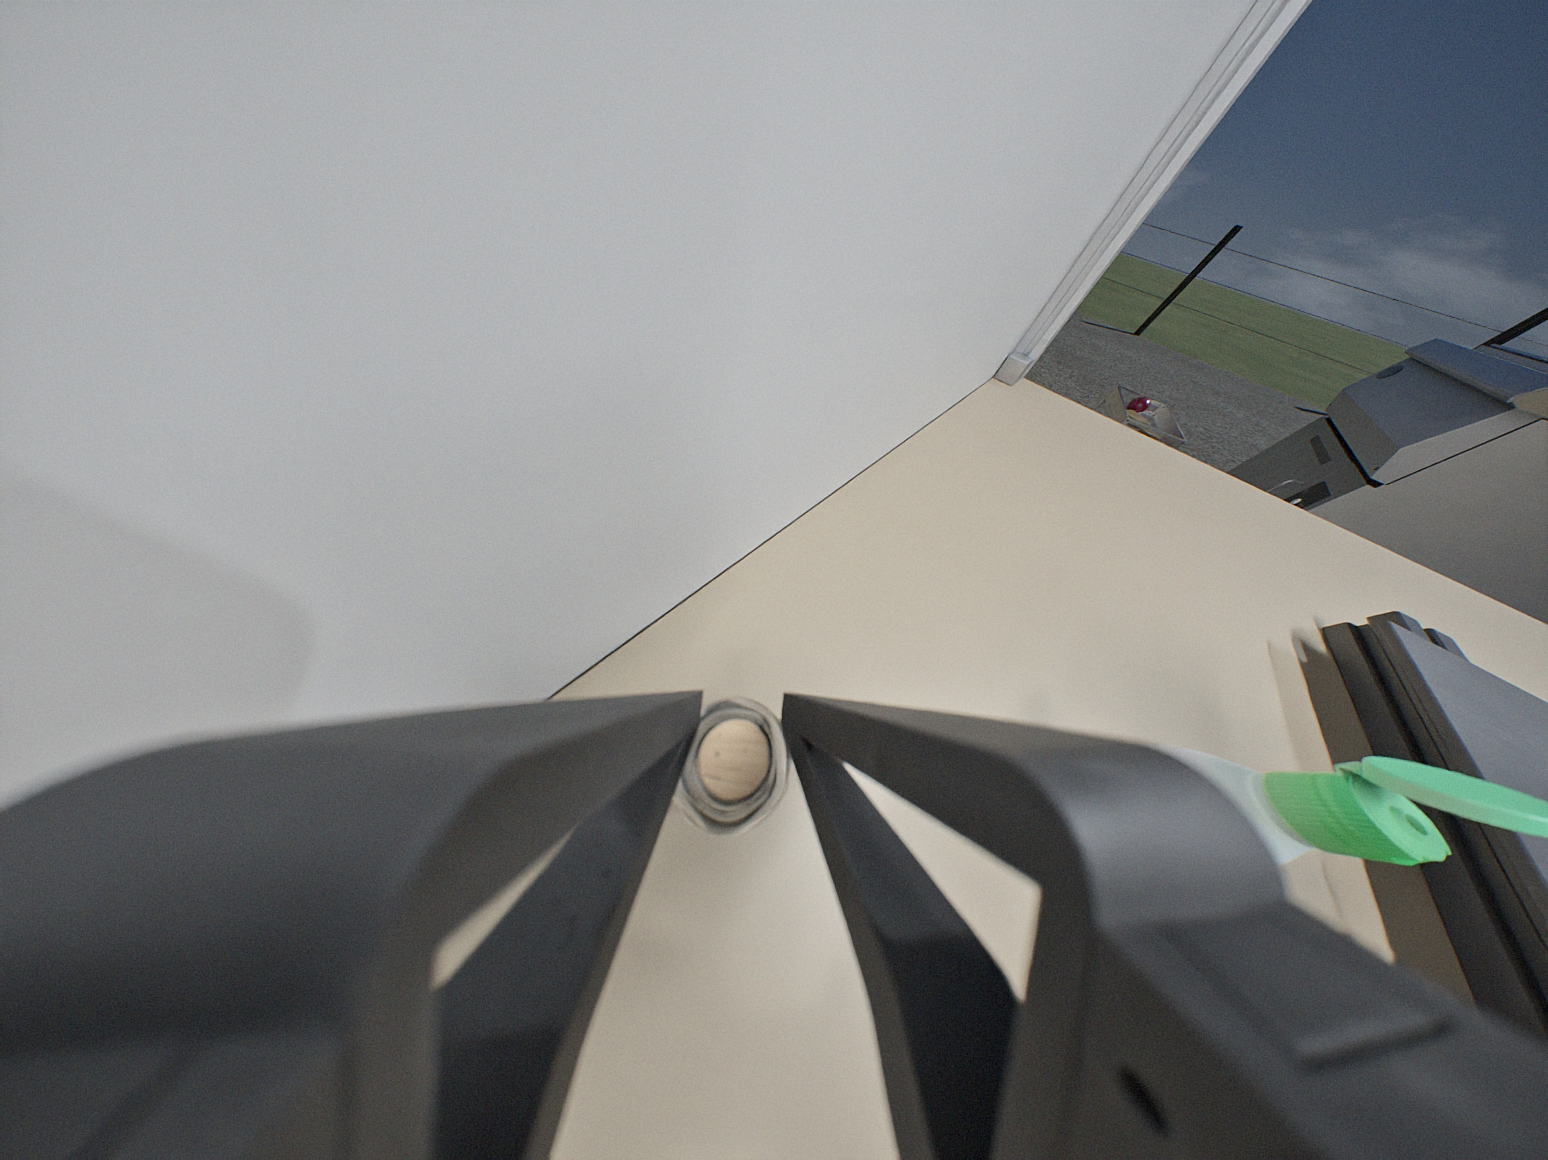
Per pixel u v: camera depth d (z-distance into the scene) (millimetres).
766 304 99
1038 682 204
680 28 52
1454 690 203
